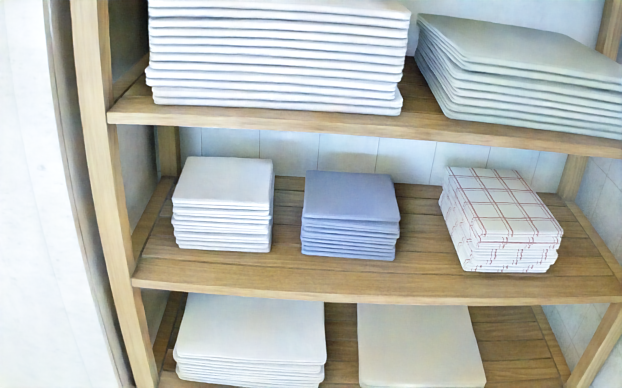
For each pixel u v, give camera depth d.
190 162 1.103
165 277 0.942
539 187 1.340
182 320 1.199
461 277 0.993
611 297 0.945
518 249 0.975
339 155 1.305
